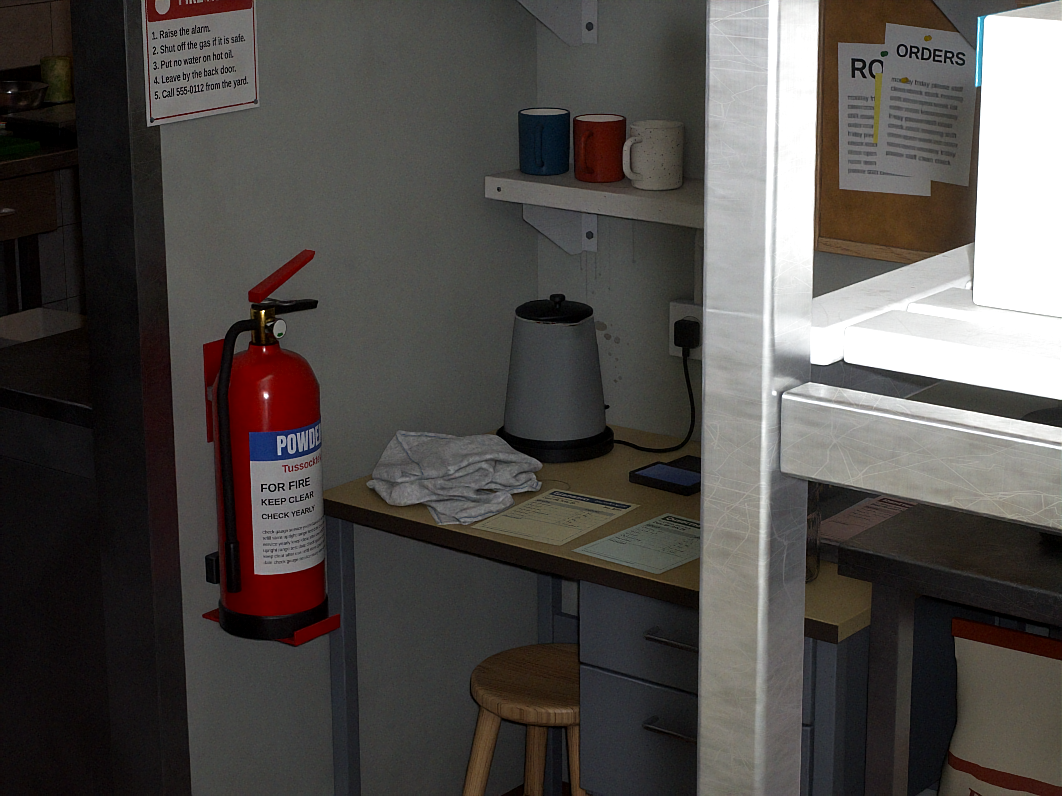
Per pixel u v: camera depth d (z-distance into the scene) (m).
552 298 3.677
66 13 6.545
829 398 0.709
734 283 0.713
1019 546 2.926
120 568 3.368
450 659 3.895
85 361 3.688
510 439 3.716
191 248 3.293
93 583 3.528
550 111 3.757
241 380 3.245
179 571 3.371
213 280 3.336
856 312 0.752
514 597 4.006
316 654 3.632
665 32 3.665
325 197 3.489
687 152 3.687
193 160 3.270
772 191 0.699
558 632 3.997
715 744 0.755
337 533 3.543
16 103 6.129
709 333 0.723
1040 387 0.699
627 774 3.295
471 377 3.823
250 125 3.345
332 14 3.440
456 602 3.884
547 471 3.638
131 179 3.186
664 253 3.754
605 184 3.642
